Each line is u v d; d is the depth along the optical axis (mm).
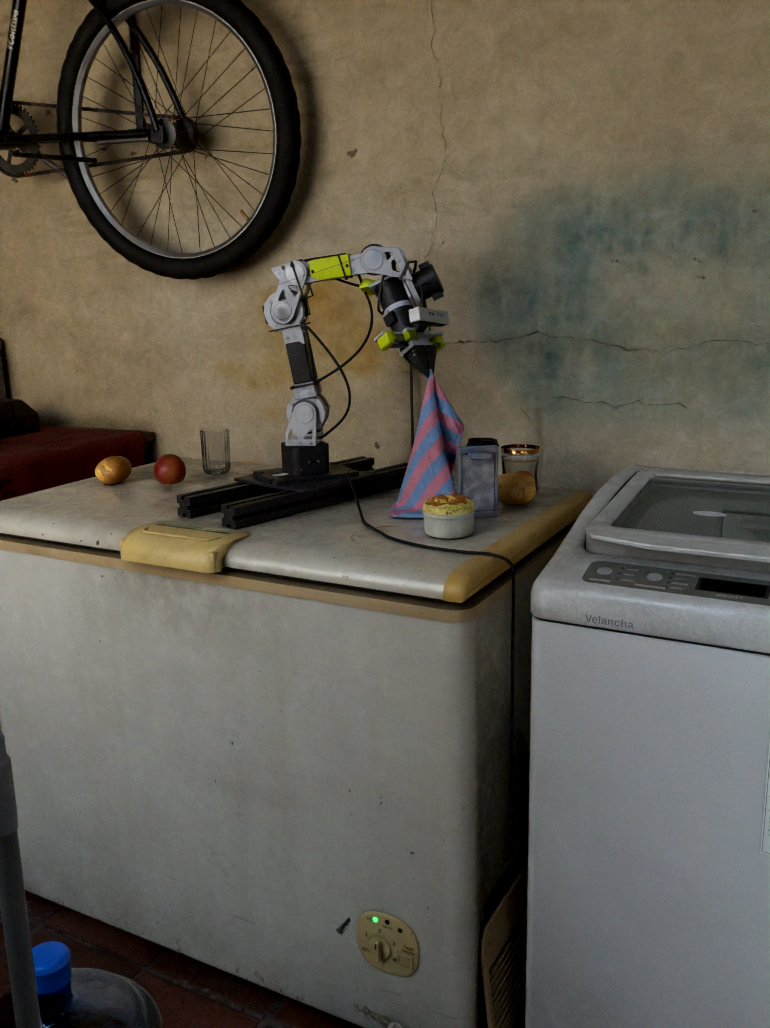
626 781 1337
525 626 1617
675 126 1787
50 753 1914
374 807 1536
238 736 1649
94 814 1889
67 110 2261
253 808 1670
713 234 1796
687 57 1751
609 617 1293
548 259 1959
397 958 1578
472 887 1511
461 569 1402
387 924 1571
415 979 1575
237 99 2232
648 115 1805
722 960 1327
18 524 1805
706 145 1768
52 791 1938
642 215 1851
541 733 1387
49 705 1881
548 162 1915
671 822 1318
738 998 1328
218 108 2263
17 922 836
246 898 1730
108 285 2553
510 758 1520
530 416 2054
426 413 1733
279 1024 1729
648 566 1339
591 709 1339
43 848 1996
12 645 1896
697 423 1887
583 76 1846
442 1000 1557
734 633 1215
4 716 1960
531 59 1887
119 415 2639
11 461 2156
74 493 1995
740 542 1319
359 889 1591
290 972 1717
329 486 1798
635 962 1395
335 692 1523
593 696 1333
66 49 2445
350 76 2082
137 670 1736
